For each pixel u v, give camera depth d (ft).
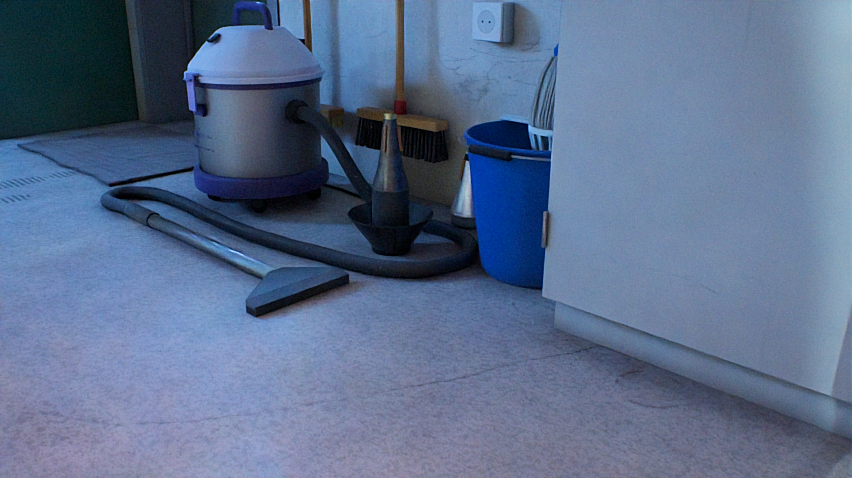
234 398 3.412
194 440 3.097
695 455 3.015
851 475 2.886
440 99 6.111
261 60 5.643
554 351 3.863
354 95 6.853
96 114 9.646
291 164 5.983
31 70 8.926
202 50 5.827
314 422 3.232
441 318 4.233
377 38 6.454
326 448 3.053
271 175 5.923
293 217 6.000
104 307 4.341
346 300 4.461
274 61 5.680
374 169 6.912
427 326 4.134
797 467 2.937
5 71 8.714
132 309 4.319
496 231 4.582
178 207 6.153
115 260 5.066
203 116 5.793
